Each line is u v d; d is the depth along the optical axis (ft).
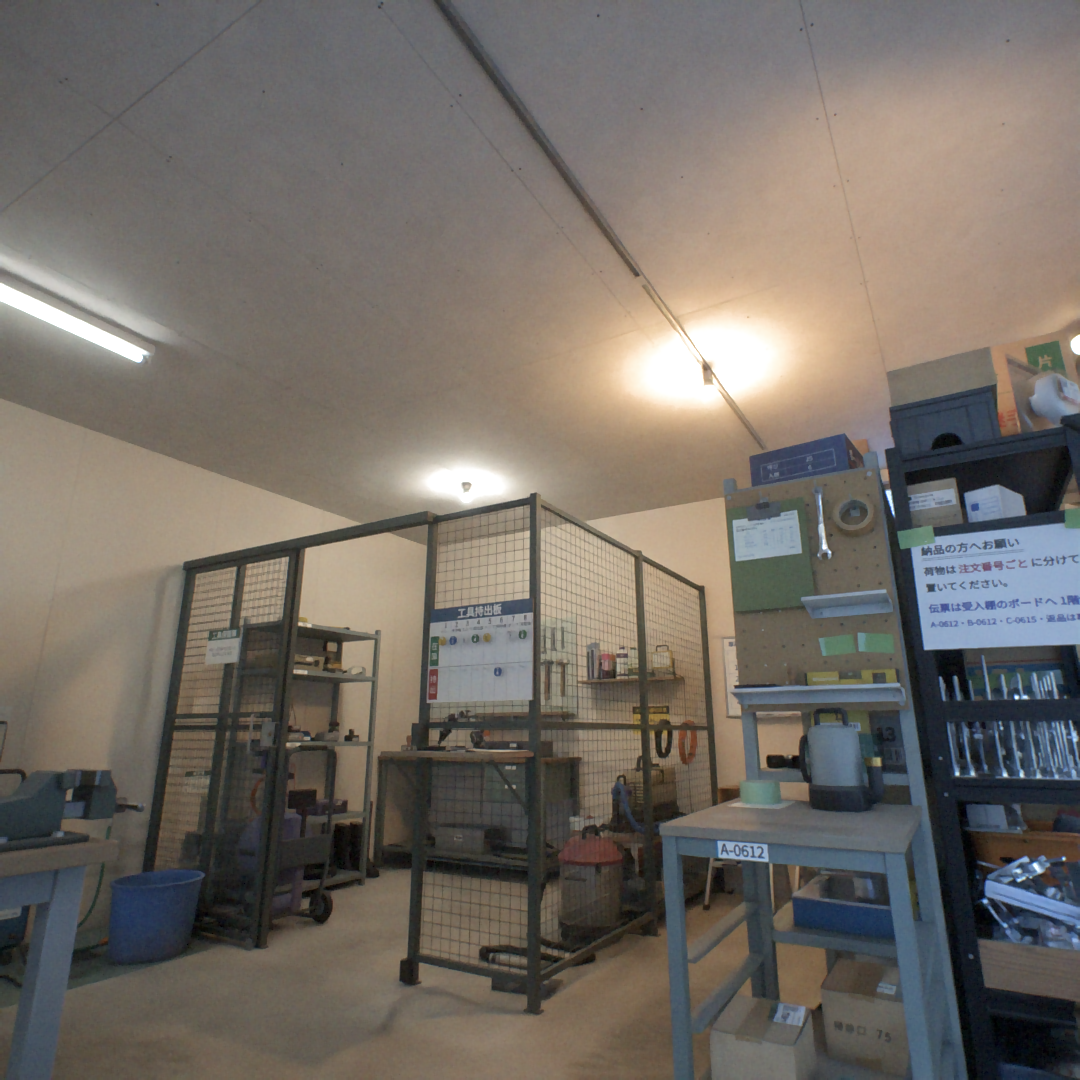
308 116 6.651
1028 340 7.397
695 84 6.326
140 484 14.147
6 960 10.324
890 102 6.507
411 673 20.334
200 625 14.836
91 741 12.671
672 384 11.748
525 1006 8.731
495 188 7.529
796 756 6.609
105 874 12.556
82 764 12.489
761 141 6.935
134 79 6.274
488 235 8.238
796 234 8.225
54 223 8.040
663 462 15.116
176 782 13.908
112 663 13.181
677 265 8.767
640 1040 7.758
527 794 9.248
